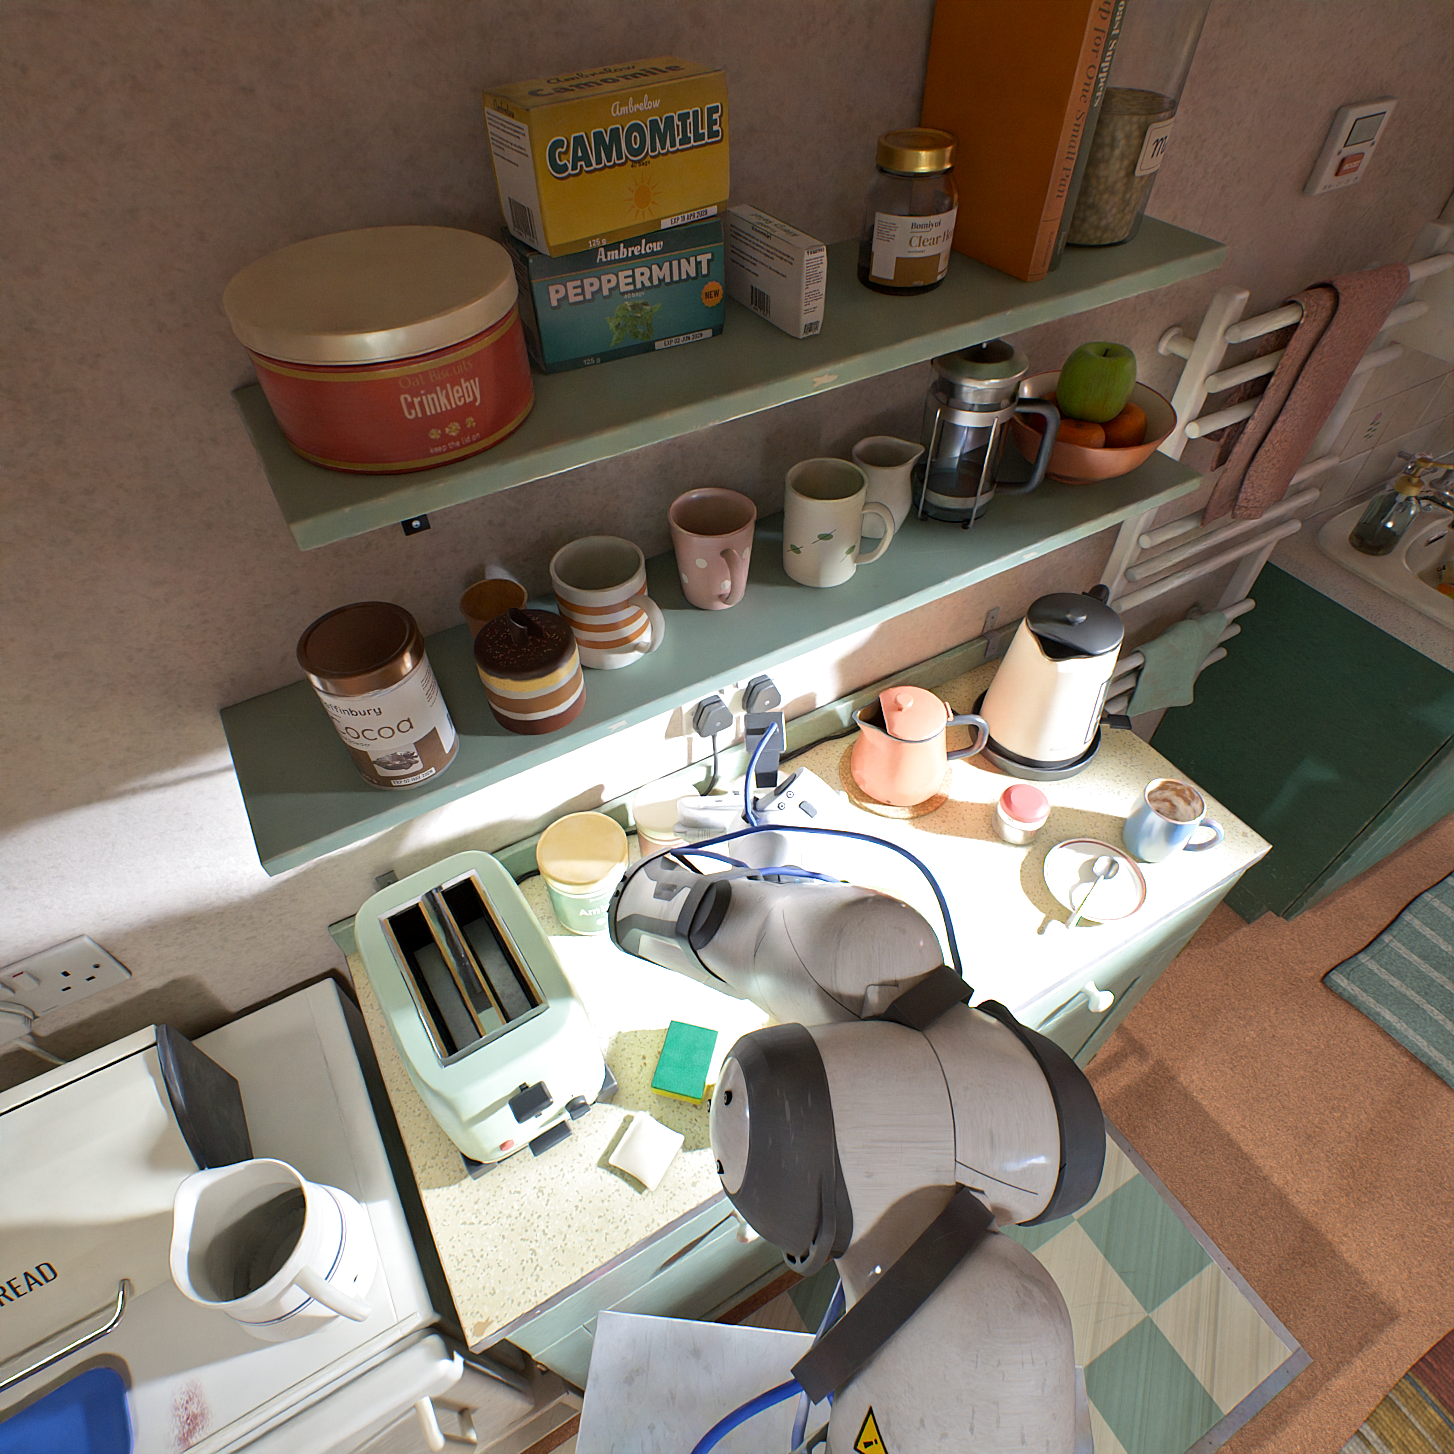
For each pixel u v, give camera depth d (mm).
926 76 711
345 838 698
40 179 502
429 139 582
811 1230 414
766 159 703
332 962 1109
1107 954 1085
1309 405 1156
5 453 581
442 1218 888
